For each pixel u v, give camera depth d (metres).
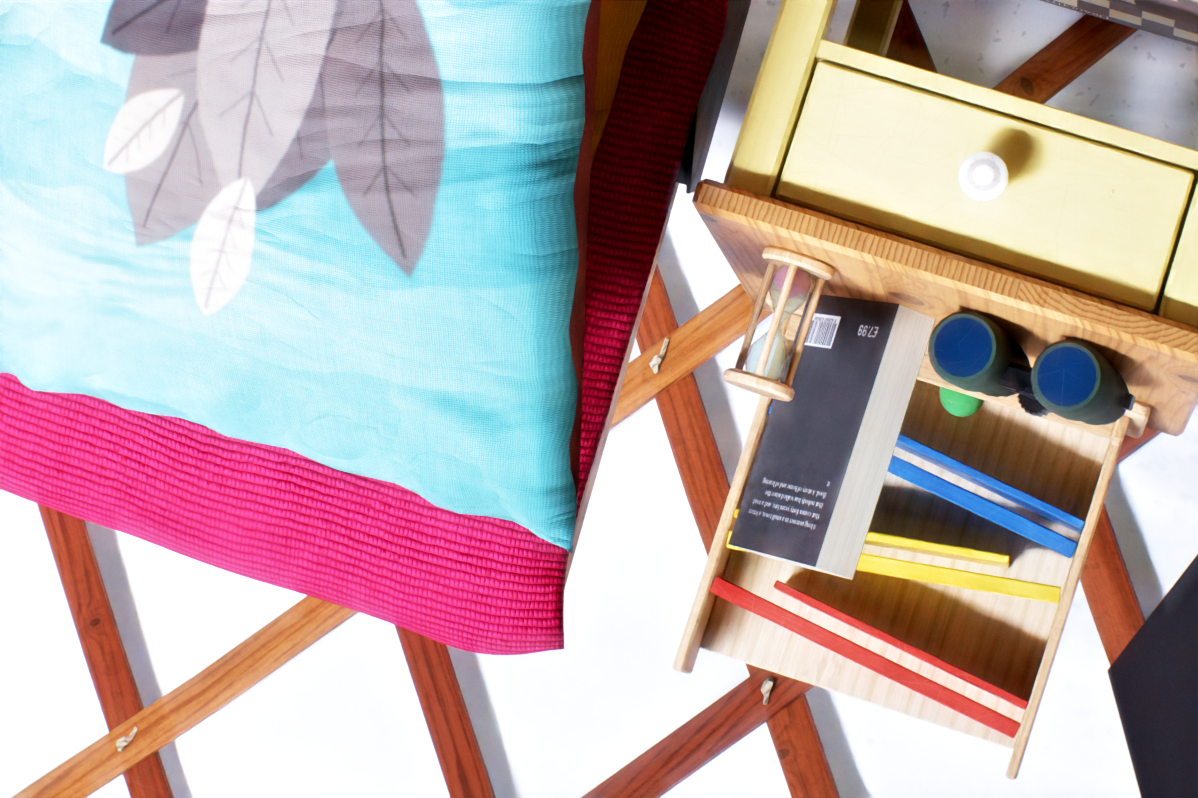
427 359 1.811
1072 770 2.643
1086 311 1.864
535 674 2.930
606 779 2.814
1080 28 2.771
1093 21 2.766
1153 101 2.772
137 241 1.874
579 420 1.852
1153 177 1.891
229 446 2.159
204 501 2.165
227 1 1.792
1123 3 2.055
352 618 3.021
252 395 1.890
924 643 2.214
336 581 2.155
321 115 1.774
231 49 1.794
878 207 1.910
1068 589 2.152
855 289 2.034
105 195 1.881
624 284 2.103
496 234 1.767
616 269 2.098
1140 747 0.130
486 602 2.130
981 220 1.901
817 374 2.087
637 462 2.936
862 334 2.057
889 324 2.034
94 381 1.967
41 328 1.971
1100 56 2.759
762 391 1.950
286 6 1.774
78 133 1.882
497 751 2.924
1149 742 0.130
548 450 1.826
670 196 2.098
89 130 1.875
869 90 1.922
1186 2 1.997
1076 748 2.646
